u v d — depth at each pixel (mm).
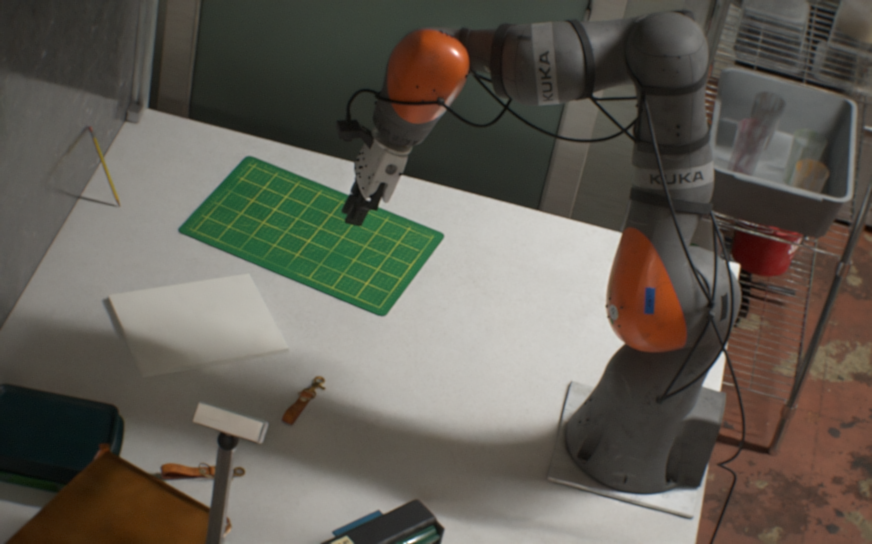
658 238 3335
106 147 4086
